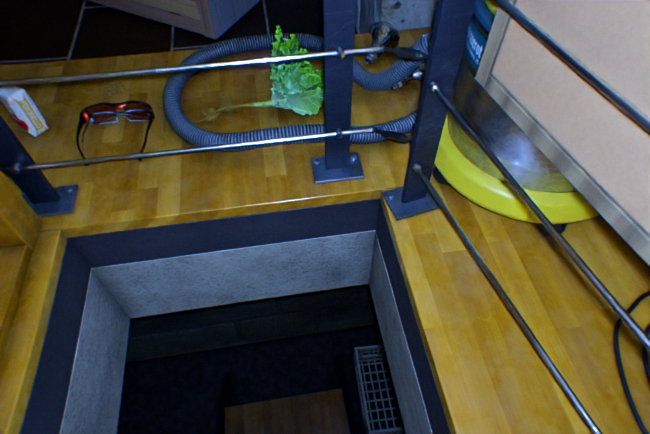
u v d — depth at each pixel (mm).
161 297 1127
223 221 937
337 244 1064
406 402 960
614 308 466
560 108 498
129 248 960
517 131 715
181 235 952
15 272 797
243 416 2138
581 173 488
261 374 2453
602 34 431
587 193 487
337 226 1010
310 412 2145
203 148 850
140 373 2467
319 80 1027
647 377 701
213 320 2289
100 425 947
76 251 934
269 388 2409
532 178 766
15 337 753
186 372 2466
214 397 2386
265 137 919
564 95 489
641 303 776
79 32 1545
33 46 1496
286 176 958
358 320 2543
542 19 492
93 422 919
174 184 948
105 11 1624
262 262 1075
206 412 2343
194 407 2359
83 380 897
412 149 793
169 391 2408
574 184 501
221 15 1479
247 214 931
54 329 815
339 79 790
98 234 911
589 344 734
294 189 936
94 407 930
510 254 835
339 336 2573
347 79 793
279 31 986
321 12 1608
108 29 1555
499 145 753
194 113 1081
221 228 954
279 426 2110
